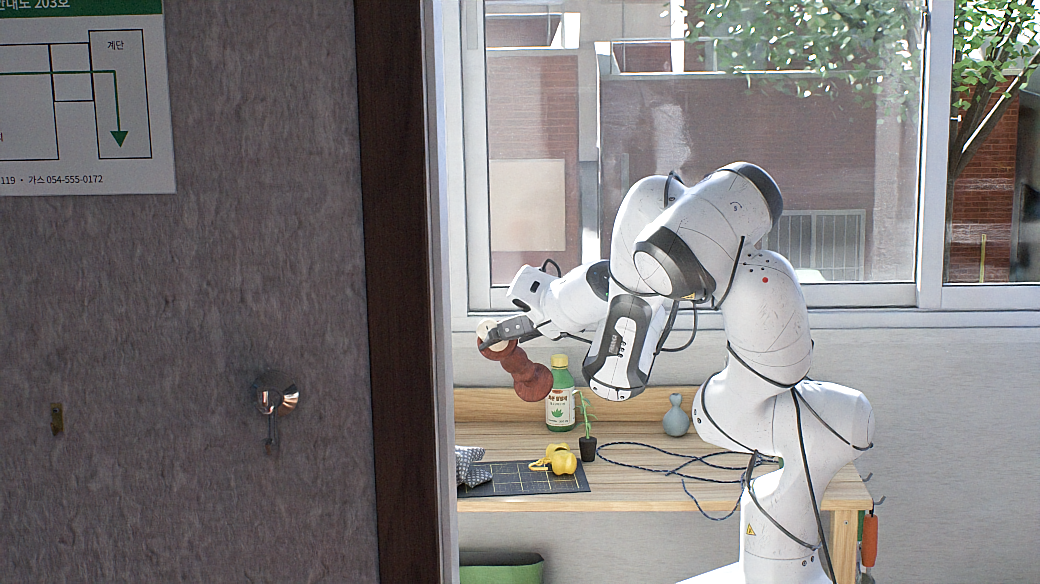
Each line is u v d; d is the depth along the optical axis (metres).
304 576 1.285
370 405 1.245
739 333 1.824
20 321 1.241
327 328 1.231
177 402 1.252
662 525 2.982
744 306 1.790
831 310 2.893
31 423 1.262
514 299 2.212
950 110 2.787
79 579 1.295
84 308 1.236
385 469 1.250
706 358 2.896
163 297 1.230
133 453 1.265
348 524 1.271
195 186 1.207
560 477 2.580
